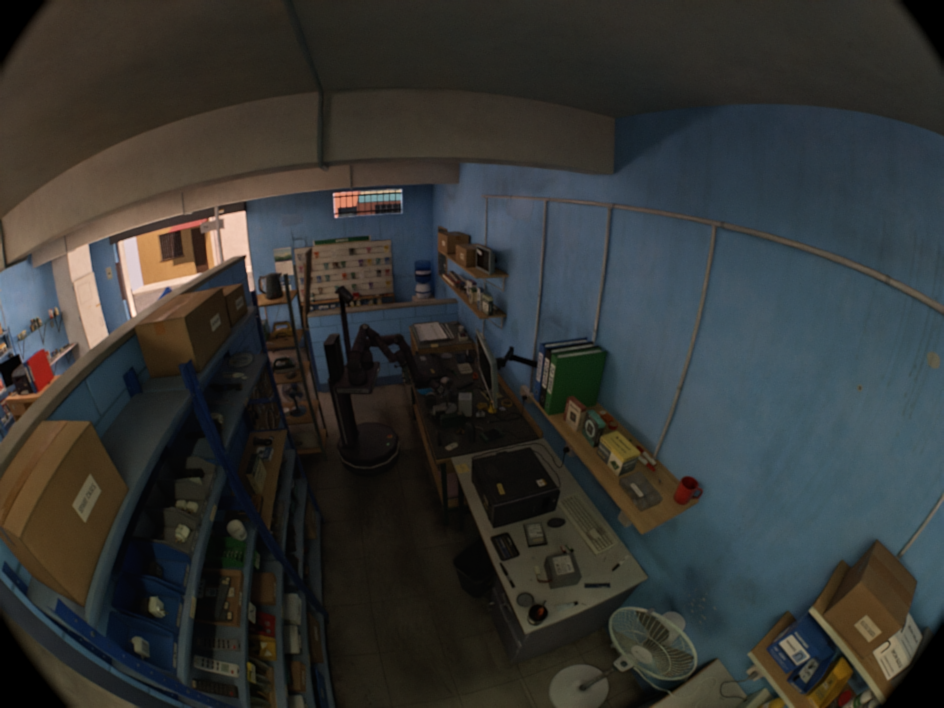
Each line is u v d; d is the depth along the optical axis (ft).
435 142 3.730
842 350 1.774
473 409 9.021
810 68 0.966
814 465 2.004
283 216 15.316
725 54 1.433
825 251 1.808
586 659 4.731
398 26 1.788
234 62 1.723
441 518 8.599
